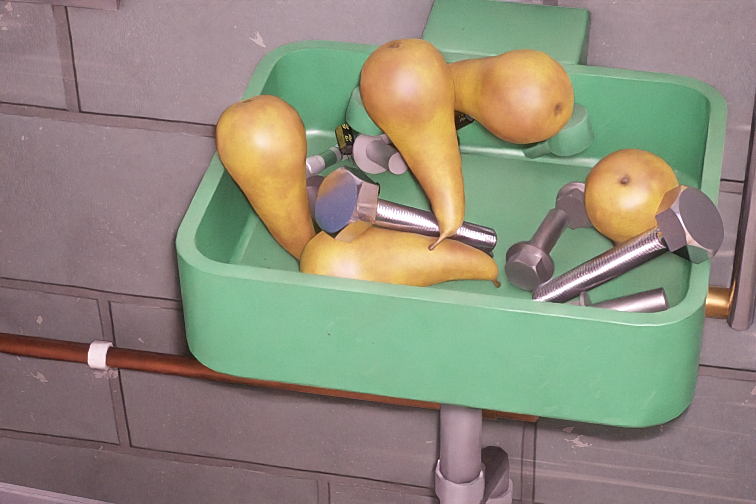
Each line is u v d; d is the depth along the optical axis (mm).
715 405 1605
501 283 1250
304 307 1143
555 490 1712
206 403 1737
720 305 1483
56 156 1585
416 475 1739
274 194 1213
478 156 1367
